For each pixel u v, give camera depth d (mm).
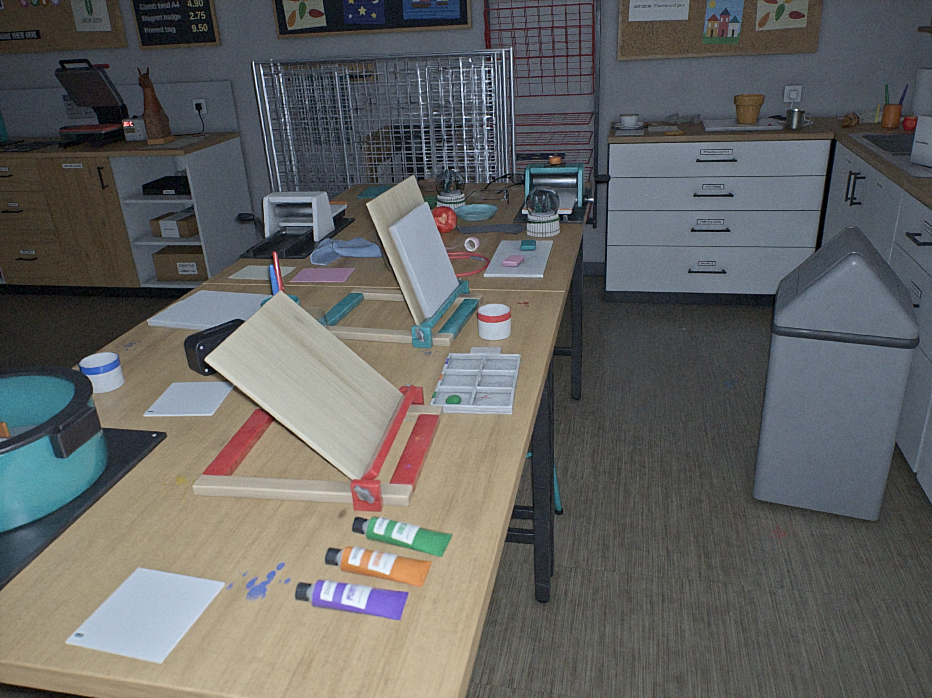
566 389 3250
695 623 1999
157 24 4502
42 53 4760
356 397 1157
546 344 1502
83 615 876
